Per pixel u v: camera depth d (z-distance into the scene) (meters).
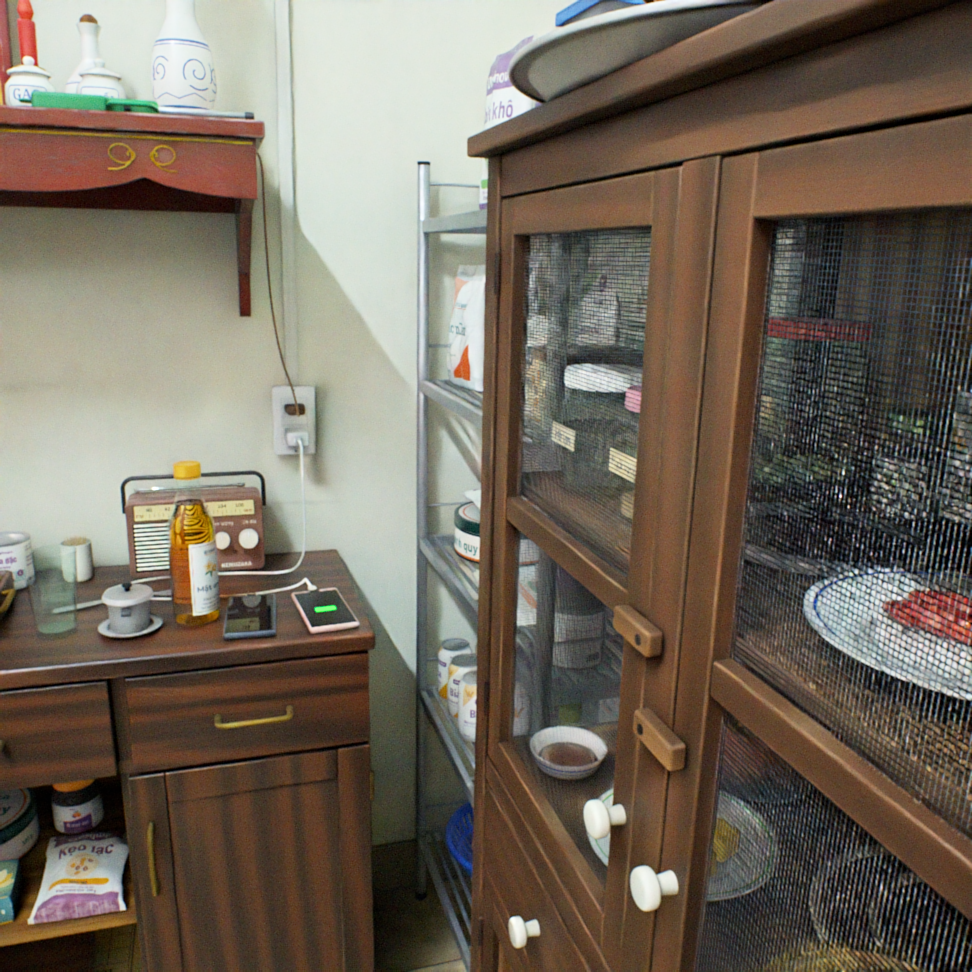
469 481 1.738
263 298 1.529
